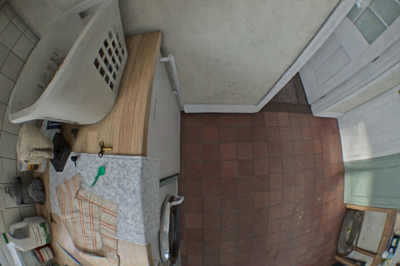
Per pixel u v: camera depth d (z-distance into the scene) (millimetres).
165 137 677
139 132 354
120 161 331
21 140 160
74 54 139
